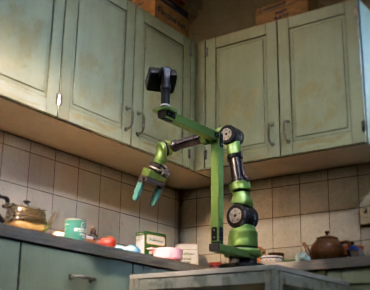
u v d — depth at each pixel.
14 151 3.030
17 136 3.065
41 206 3.108
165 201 3.852
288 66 3.384
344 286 2.542
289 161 3.366
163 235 3.494
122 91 3.187
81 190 3.331
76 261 2.377
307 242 3.455
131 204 3.614
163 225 3.804
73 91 2.919
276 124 3.345
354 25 3.231
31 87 2.733
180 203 3.960
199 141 2.766
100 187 3.442
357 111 3.120
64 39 2.919
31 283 2.201
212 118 3.569
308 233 3.463
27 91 2.705
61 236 2.327
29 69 2.734
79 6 3.030
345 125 3.140
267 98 3.409
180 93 3.556
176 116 2.274
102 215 3.423
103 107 3.057
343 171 3.436
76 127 2.934
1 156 2.967
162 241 3.481
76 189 3.304
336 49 3.258
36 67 2.766
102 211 3.427
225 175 3.630
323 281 2.404
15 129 2.972
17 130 2.985
